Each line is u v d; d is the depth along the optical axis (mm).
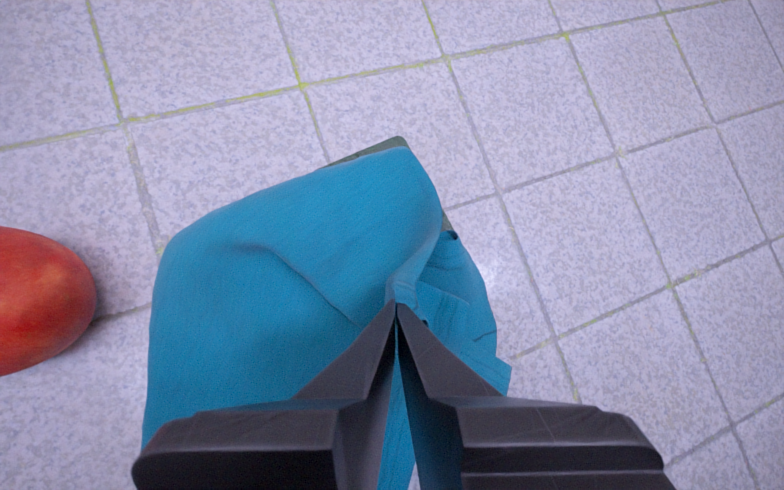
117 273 185
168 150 200
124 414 175
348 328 187
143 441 165
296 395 69
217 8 220
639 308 242
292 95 220
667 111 277
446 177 231
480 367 206
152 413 167
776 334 261
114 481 170
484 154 239
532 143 248
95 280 182
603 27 278
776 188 285
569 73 264
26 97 191
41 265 142
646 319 242
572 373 225
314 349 181
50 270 144
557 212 242
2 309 128
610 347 233
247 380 179
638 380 233
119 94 200
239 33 220
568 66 265
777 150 293
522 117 250
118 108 199
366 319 182
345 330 186
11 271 132
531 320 225
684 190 267
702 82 289
